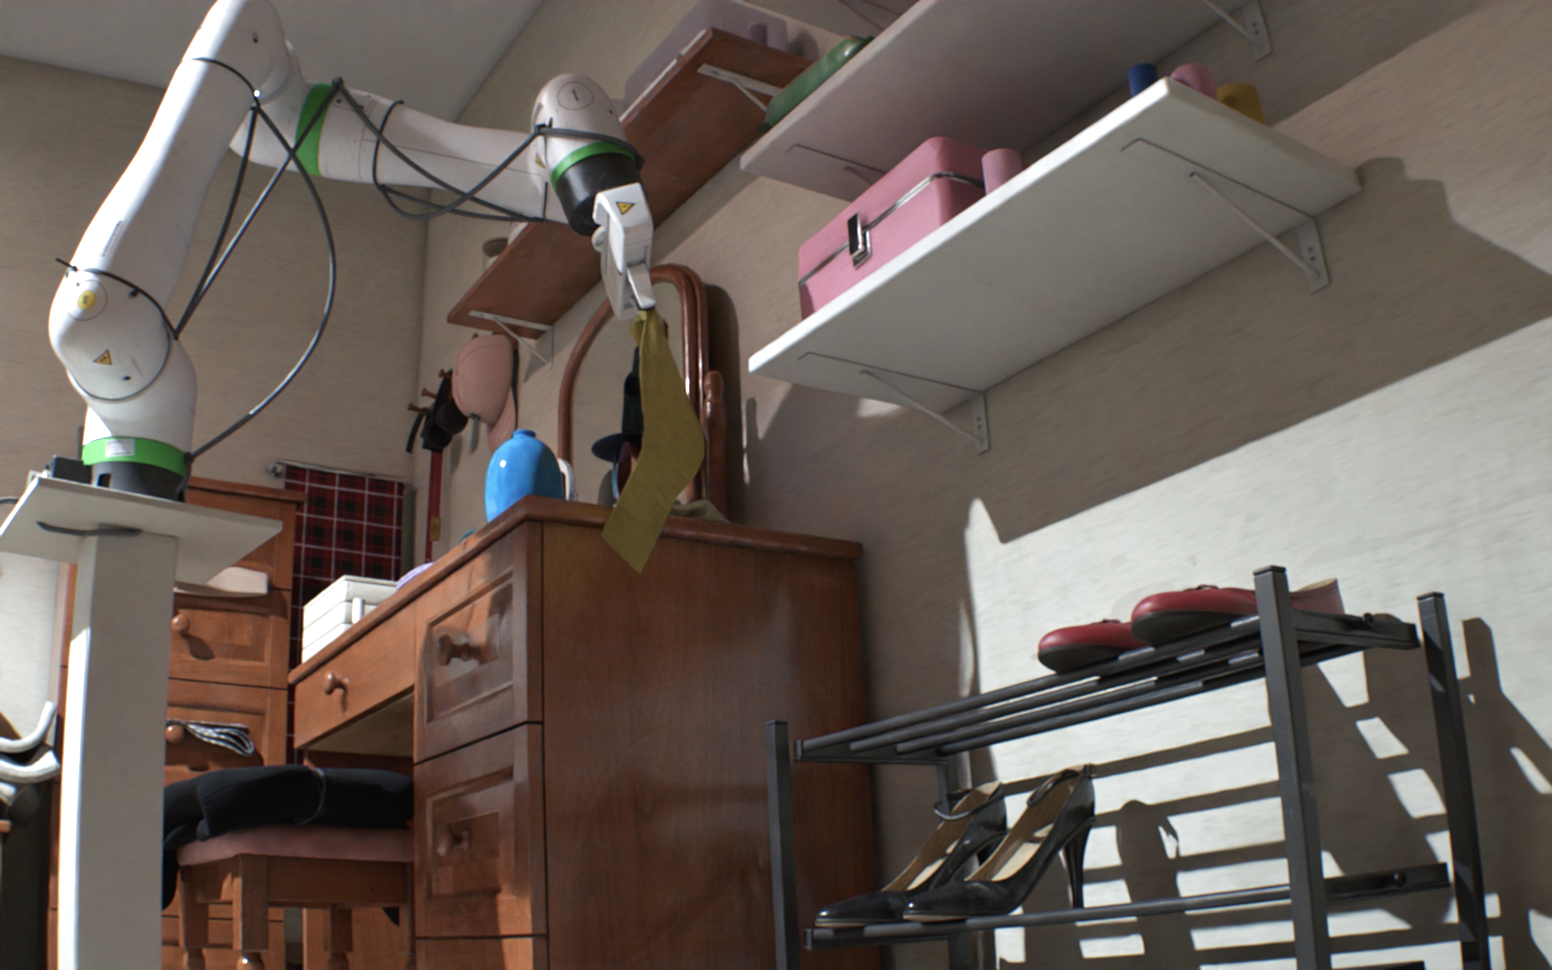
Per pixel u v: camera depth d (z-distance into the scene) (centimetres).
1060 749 139.8
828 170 159.4
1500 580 100.3
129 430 149.2
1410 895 102.5
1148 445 135.5
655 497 147.9
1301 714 86.5
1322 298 119.2
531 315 267.1
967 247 124.8
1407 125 112.6
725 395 209.3
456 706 161.8
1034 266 128.8
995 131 152.6
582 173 156.0
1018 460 151.8
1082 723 130.0
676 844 145.9
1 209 294.3
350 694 199.6
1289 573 118.6
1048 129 152.4
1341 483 115.0
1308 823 83.9
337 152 168.3
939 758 146.3
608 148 157.2
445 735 161.6
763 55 191.6
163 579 148.6
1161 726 128.8
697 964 142.7
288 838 170.3
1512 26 103.6
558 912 136.0
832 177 160.9
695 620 155.8
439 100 346.9
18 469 281.6
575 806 140.8
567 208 157.4
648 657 151.0
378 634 190.5
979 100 146.6
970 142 154.7
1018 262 128.0
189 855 187.5
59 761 230.7
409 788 181.0
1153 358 136.5
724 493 193.7
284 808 167.9
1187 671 112.1
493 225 313.8
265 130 165.2
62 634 239.7
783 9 169.5
